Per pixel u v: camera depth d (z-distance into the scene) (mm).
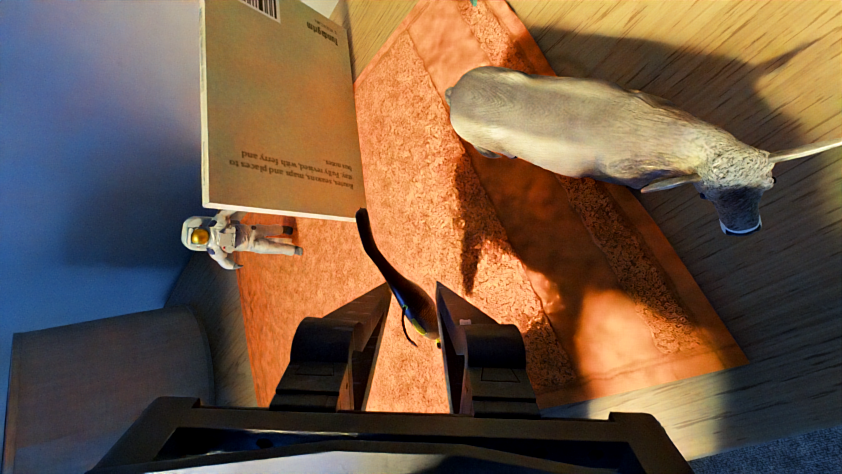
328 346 113
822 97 139
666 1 175
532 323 207
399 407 272
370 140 312
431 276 258
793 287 142
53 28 324
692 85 167
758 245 149
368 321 138
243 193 227
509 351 114
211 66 230
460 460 74
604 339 181
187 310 587
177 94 421
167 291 759
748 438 148
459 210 245
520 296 212
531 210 211
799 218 141
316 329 116
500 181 225
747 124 153
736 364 148
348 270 322
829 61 139
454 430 93
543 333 202
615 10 190
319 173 278
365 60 330
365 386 143
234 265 333
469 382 109
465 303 157
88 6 322
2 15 304
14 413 389
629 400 176
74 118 396
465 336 116
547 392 199
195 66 403
